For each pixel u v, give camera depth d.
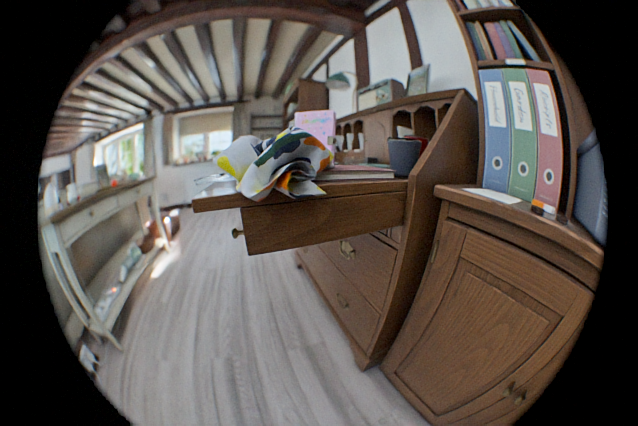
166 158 2.328
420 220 0.339
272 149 0.199
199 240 1.650
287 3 0.558
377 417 0.303
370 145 0.819
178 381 0.319
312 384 0.478
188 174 2.654
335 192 0.263
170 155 2.346
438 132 0.311
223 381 0.418
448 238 0.280
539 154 0.151
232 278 1.128
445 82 0.526
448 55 0.439
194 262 1.252
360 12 0.728
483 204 0.205
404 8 0.460
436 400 0.220
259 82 2.091
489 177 0.305
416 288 0.436
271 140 0.245
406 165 0.372
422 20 0.431
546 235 0.095
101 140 1.351
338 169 0.292
